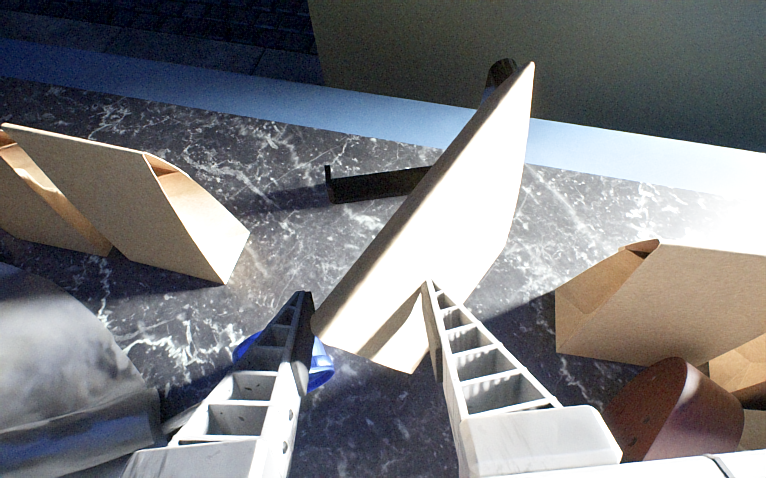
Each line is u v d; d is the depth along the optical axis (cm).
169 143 40.0
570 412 7.8
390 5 46.6
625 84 48.4
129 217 27.4
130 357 30.8
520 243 34.1
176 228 26.9
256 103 42.3
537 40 46.1
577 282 28.3
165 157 39.2
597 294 26.9
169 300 32.7
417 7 46.0
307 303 12.6
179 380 29.9
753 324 22.2
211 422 9.4
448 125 40.2
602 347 27.8
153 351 30.9
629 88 48.7
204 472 7.4
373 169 37.9
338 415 28.6
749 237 33.7
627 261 22.6
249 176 37.9
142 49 153.1
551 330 30.8
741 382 26.4
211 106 42.3
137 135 40.5
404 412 28.5
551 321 31.1
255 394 10.3
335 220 35.6
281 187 37.3
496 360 10.2
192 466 7.5
